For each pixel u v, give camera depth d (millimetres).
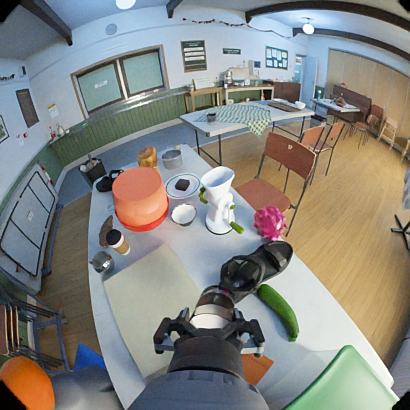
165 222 661
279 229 498
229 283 405
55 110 2017
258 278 392
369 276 908
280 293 422
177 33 2334
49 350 562
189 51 2728
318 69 3976
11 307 336
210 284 470
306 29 2130
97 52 1834
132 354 291
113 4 1051
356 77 2868
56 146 2451
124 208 528
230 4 1951
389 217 1263
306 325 335
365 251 1085
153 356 294
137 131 3407
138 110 3119
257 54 3403
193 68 3060
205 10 2109
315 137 1246
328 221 1412
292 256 502
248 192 1170
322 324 322
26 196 1199
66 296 1020
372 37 1086
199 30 2455
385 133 2849
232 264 456
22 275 767
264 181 1240
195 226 635
